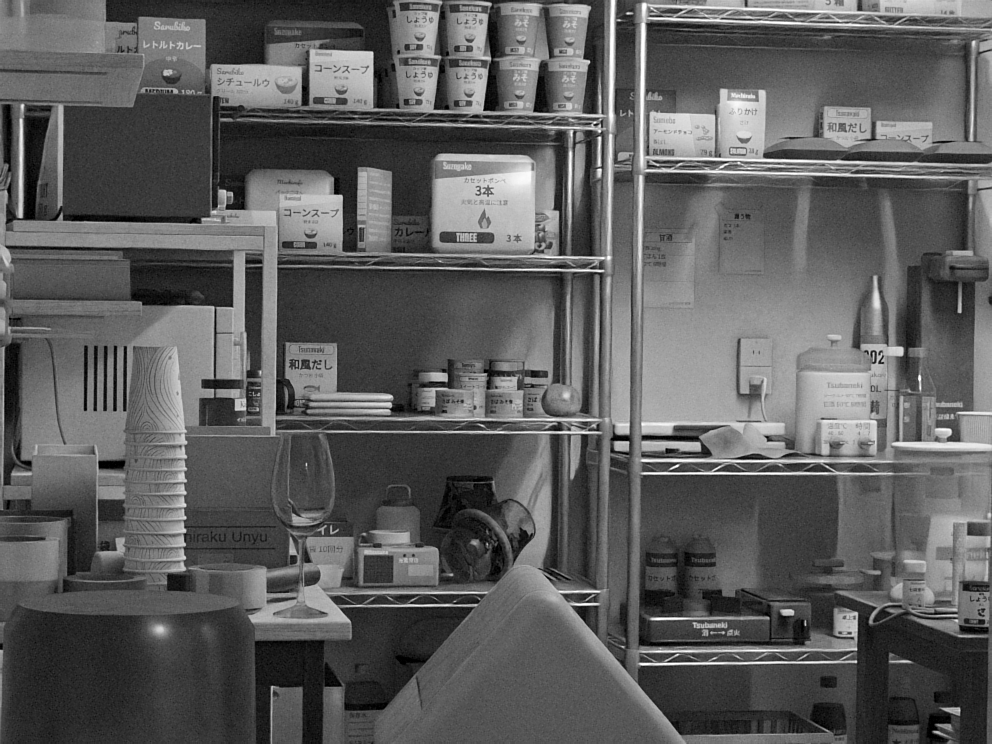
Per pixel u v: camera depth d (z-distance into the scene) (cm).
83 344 407.1
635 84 490.9
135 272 518.1
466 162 488.2
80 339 407.0
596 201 530.0
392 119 508.8
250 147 521.5
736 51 538.5
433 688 285.4
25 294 300.2
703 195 538.0
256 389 483.5
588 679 277.0
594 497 531.4
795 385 542.4
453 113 484.1
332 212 485.4
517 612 277.6
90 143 401.2
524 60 486.6
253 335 522.5
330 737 487.2
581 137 533.2
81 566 360.0
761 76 539.6
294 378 506.0
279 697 485.4
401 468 528.4
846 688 546.0
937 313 526.6
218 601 50.6
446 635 497.5
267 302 397.0
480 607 304.5
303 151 523.4
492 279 530.7
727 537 540.7
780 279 541.3
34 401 406.0
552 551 534.3
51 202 439.7
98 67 299.9
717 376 539.5
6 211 429.4
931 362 526.6
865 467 545.5
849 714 546.2
